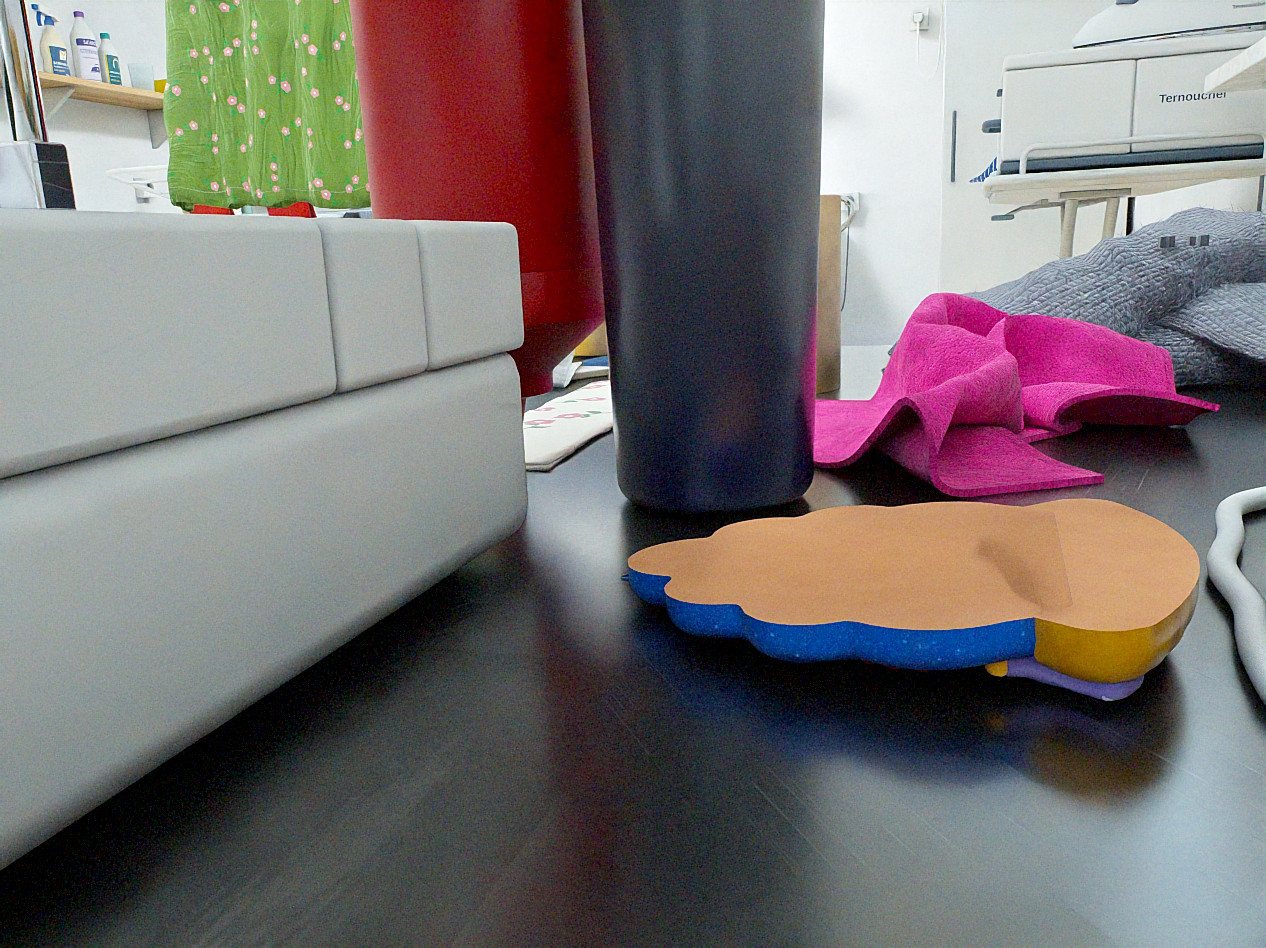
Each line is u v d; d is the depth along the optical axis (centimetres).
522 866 13.6
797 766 15.9
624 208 29.2
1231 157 141.0
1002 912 12.3
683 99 27.5
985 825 14.1
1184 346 49.8
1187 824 14.0
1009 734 16.7
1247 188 206.3
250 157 159.3
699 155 27.8
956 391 31.8
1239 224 50.3
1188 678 18.4
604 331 77.1
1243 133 137.6
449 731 17.6
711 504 30.2
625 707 18.2
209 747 17.4
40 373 13.0
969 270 363.8
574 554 27.6
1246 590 21.0
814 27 28.5
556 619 22.7
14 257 12.6
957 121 354.5
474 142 31.2
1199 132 139.2
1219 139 140.4
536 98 31.5
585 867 13.6
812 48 28.5
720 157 27.8
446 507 23.3
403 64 31.1
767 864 13.5
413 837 14.4
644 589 22.4
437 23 30.5
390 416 21.0
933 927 12.1
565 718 17.9
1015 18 342.5
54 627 13.3
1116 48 141.7
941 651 17.4
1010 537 22.0
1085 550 20.6
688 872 13.4
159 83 408.5
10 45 21.6
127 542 14.4
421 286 22.1
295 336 17.9
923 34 409.0
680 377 29.4
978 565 20.4
